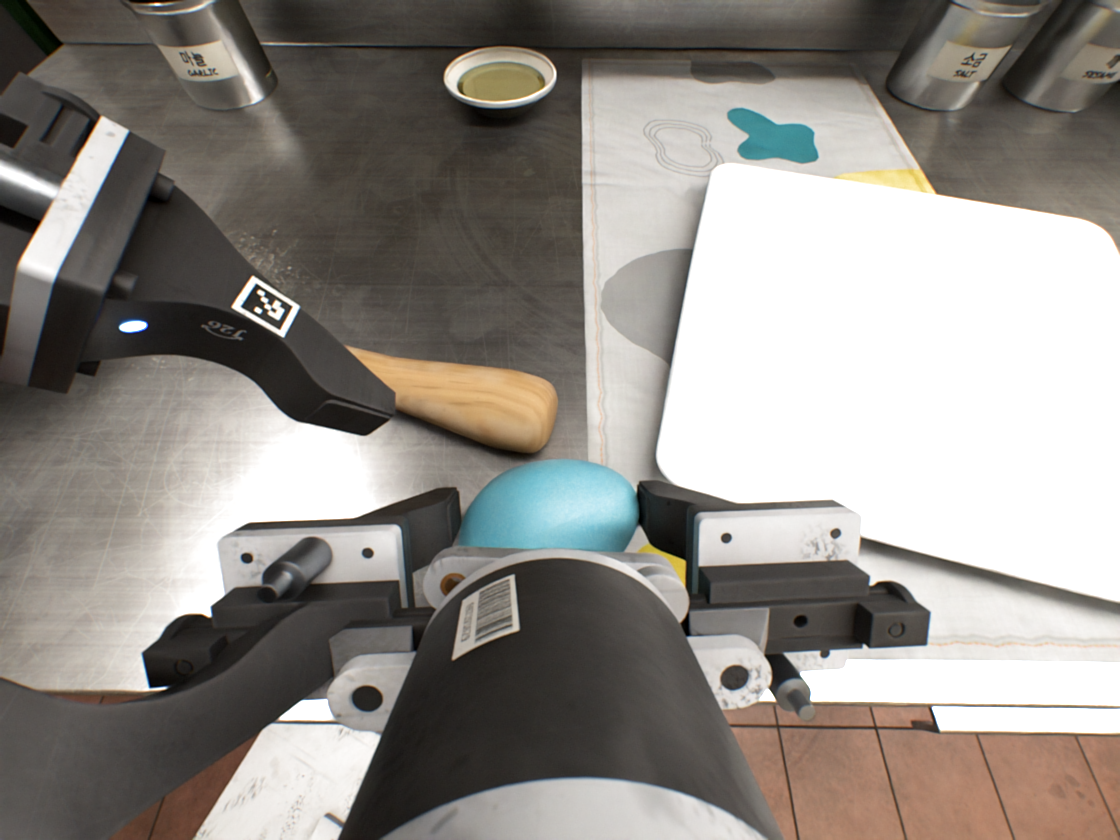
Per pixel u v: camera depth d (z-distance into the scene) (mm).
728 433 221
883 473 213
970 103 404
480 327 275
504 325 276
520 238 314
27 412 245
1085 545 192
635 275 296
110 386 253
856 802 816
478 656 57
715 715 57
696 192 339
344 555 106
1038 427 233
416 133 378
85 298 77
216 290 101
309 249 308
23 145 90
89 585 201
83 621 194
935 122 388
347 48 452
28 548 209
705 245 278
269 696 83
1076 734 251
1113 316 254
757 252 290
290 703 85
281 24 438
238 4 365
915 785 828
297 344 114
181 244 99
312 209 329
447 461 231
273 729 482
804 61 441
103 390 252
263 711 81
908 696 181
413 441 237
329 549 104
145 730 68
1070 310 262
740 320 258
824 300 277
